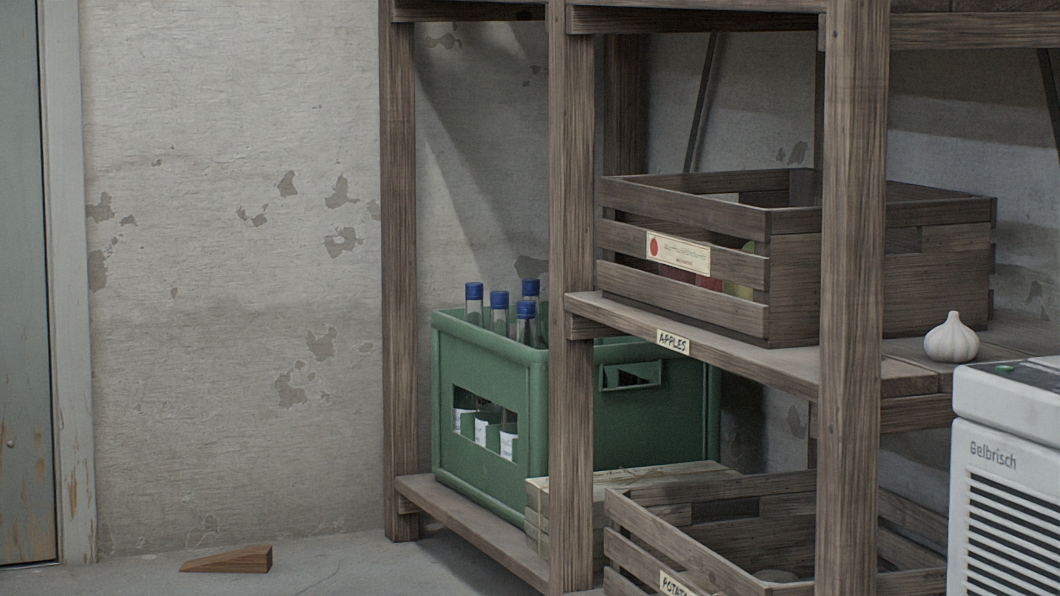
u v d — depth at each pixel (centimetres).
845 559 202.1
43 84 307.8
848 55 194.4
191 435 324.6
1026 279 246.4
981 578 194.0
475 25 332.5
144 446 321.9
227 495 328.2
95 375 317.2
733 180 261.6
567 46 256.5
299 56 322.5
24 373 313.1
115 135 313.1
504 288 341.3
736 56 309.4
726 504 281.3
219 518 328.3
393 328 325.5
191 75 316.4
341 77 325.5
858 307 198.6
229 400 326.0
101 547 321.5
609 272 253.2
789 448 302.4
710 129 318.7
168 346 321.1
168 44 314.4
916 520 251.6
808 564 270.8
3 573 314.5
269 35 320.2
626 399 294.8
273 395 328.6
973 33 204.4
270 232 324.7
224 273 322.7
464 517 304.1
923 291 228.7
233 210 321.9
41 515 317.3
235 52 318.6
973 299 231.7
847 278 197.6
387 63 319.0
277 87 321.9
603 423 293.8
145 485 322.9
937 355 213.6
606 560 276.1
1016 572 189.4
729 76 311.8
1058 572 183.0
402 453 329.1
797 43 292.5
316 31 322.9
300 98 323.5
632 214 256.3
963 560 196.7
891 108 271.3
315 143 325.4
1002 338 228.1
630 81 334.9
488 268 339.7
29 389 313.8
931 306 229.4
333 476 334.4
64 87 307.7
